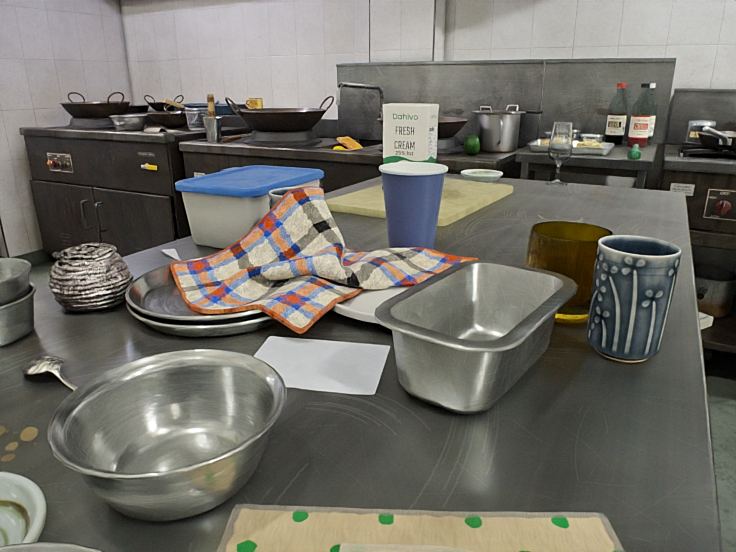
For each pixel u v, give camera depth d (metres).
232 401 0.353
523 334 0.346
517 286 0.473
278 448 0.340
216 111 3.347
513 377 0.389
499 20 2.662
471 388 0.354
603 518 0.281
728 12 2.226
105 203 3.049
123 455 0.325
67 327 0.510
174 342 0.480
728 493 1.558
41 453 0.334
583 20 2.489
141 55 3.850
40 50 3.372
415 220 0.690
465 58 2.795
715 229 1.882
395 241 0.713
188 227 2.923
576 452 0.335
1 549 0.202
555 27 2.554
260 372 0.337
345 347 0.470
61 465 0.323
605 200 1.067
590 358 0.450
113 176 2.982
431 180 0.673
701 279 2.201
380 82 2.849
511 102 2.566
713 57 2.297
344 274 0.553
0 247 3.415
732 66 2.275
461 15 2.740
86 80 3.677
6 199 3.337
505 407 0.383
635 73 2.289
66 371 0.431
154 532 0.275
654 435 0.350
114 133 2.849
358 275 0.567
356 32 3.033
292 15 3.190
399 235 0.704
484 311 0.493
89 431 0.308
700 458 0.328
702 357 0.452
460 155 2.245
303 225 0.608
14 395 0.397
